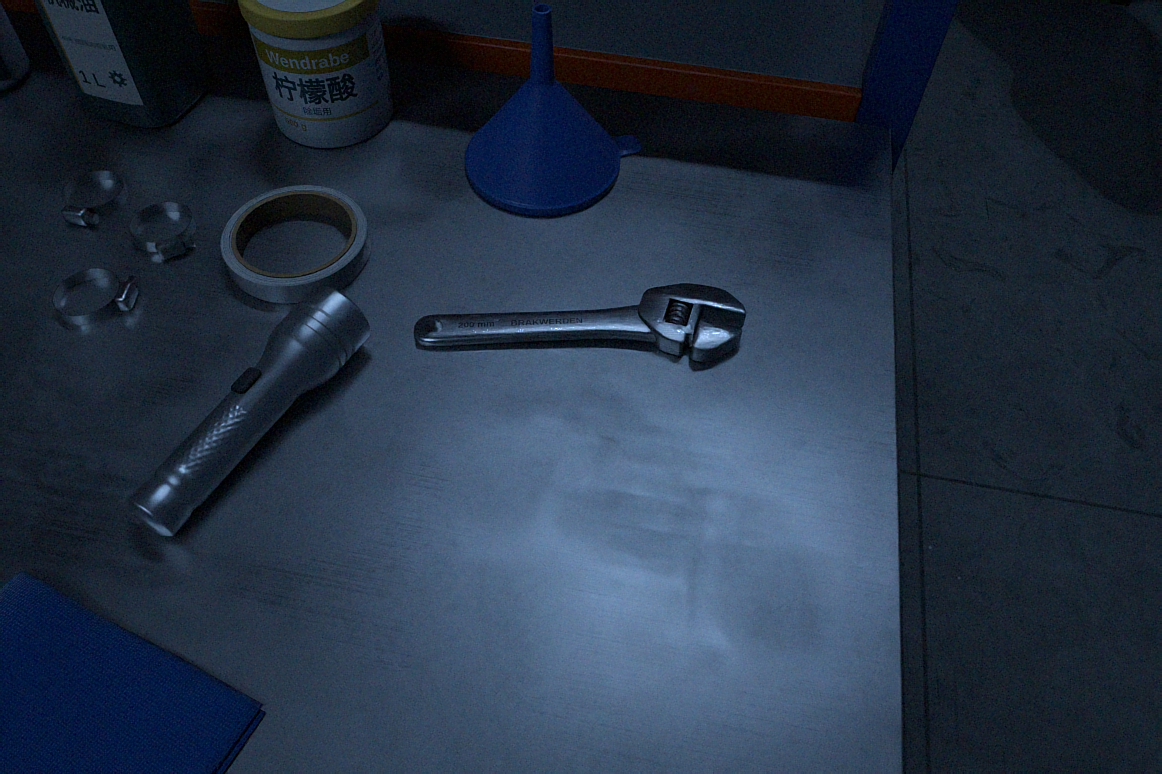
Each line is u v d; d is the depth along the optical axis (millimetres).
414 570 477
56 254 609
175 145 679
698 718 435
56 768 408
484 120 705
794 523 500
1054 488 1508
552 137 624
